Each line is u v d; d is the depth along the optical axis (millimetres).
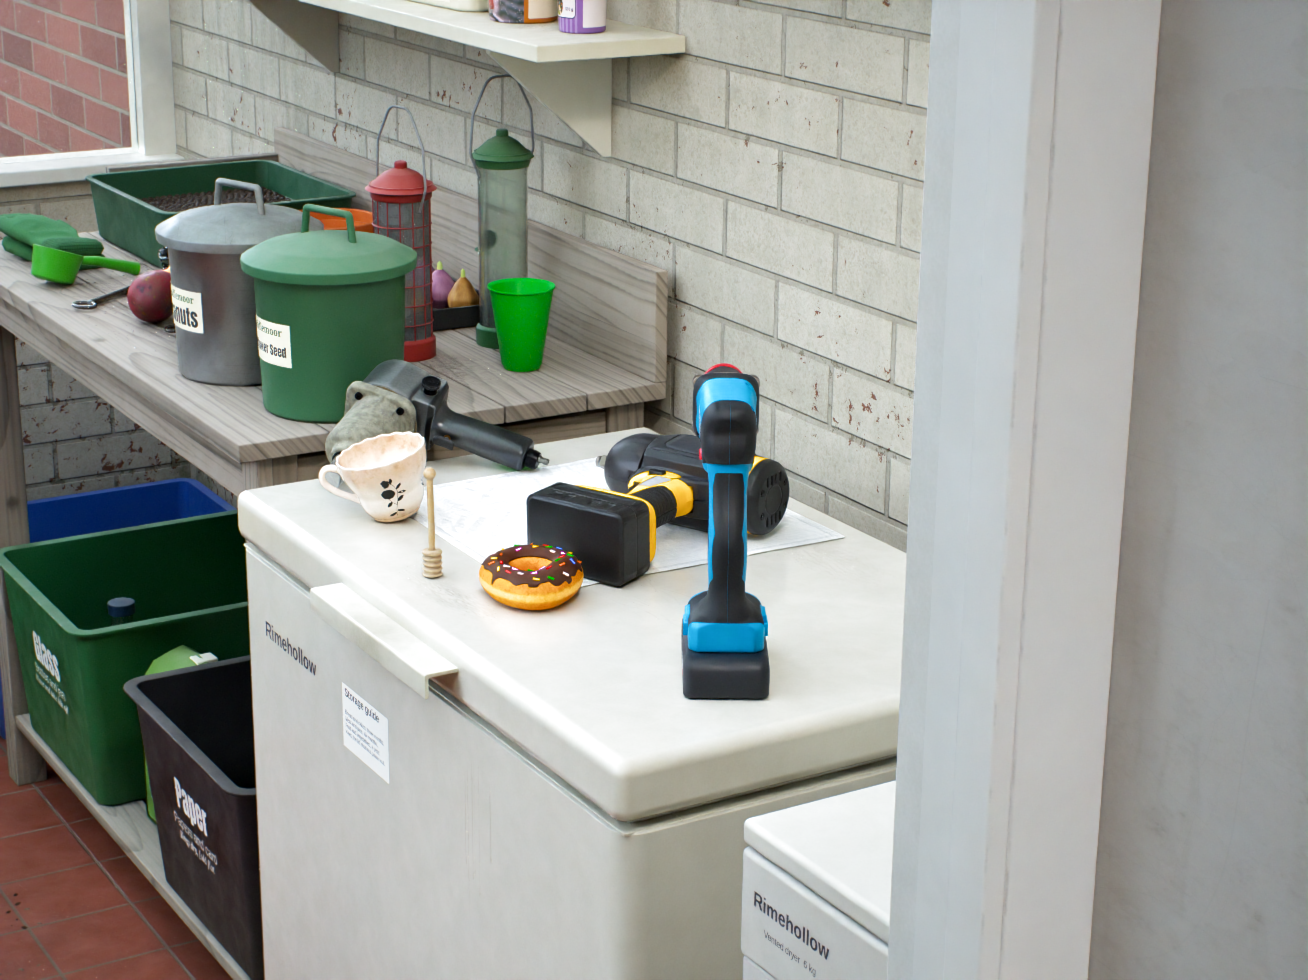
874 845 1802
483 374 2966
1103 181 920
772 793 2037
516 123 3222
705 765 1978
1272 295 885
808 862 1776
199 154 4282
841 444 2670
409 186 2954
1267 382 894
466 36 2870
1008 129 904
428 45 3417
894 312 2547
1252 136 882
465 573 2363
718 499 2054
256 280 2741
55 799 3827
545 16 2918
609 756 1956
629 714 2033
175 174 3765
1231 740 940
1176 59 910
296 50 3832
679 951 2018
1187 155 912
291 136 3805
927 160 970
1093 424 952
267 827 2696
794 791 2042
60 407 4386
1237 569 923
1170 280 931
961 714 987
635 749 1964
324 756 2509
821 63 2593
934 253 975
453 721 2210
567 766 2012
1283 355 885
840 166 2591
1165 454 948
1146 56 914
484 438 2669
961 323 967
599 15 2824
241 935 3029
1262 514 907
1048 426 939
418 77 3461
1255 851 938
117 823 3469
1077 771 1001
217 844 3031
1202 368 923
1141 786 991
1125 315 945
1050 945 1021
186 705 3268
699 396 2126
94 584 3807
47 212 4275
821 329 2670
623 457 2507
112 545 3810
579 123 2978
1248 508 913
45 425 4381
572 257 3064
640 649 2175
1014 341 921
